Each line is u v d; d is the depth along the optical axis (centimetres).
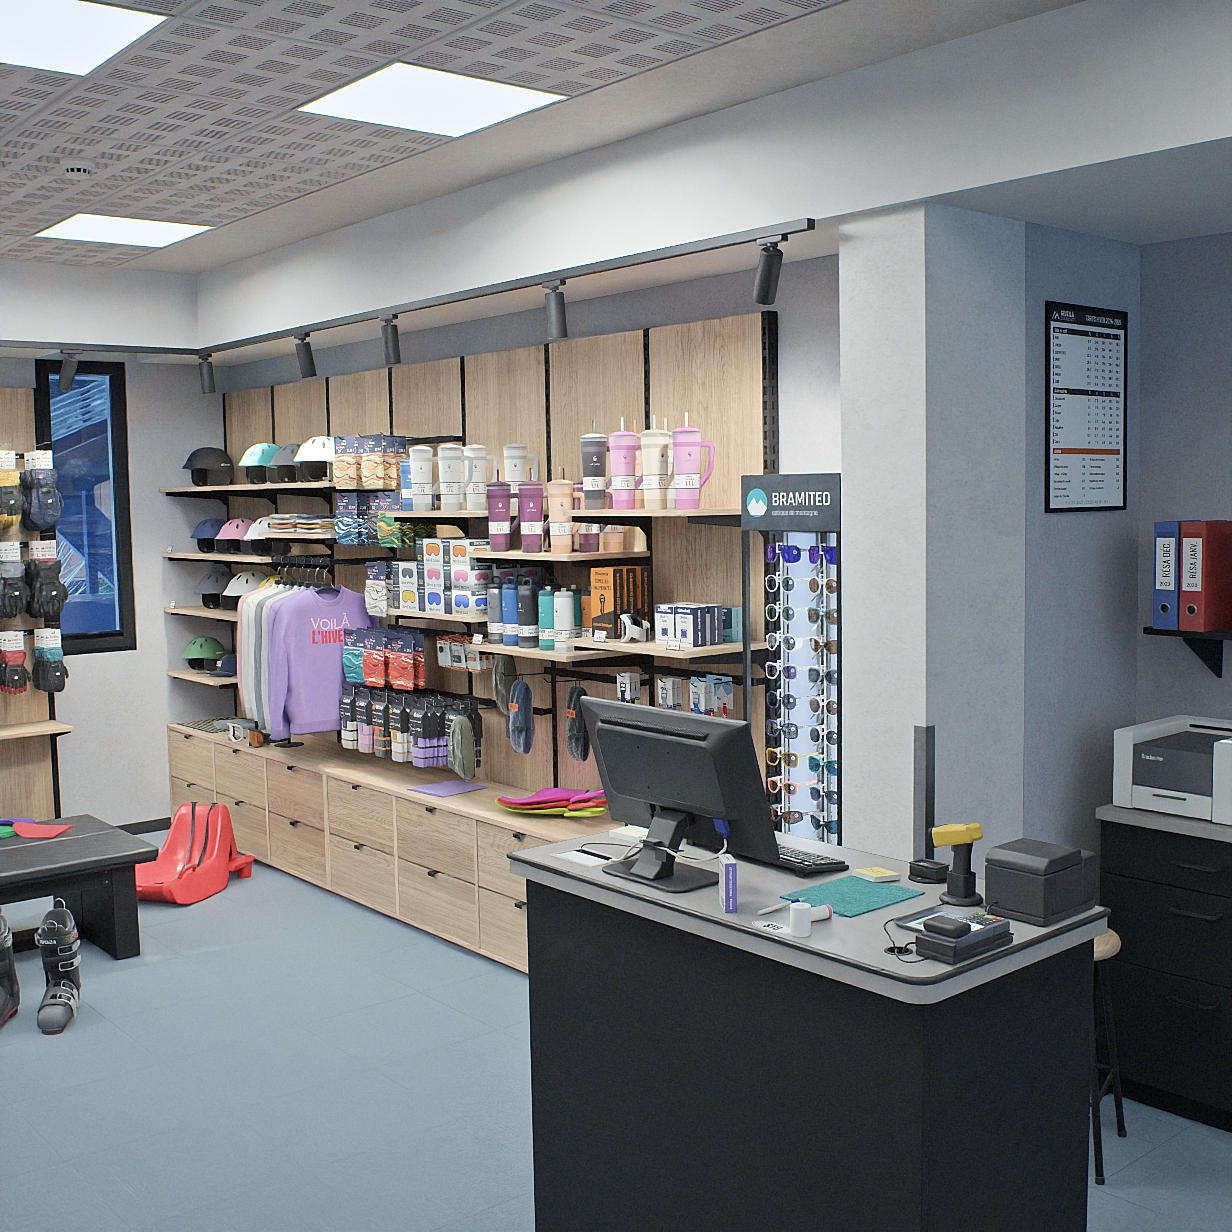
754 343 479.5
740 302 489.9
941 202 374.2
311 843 663.9
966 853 290.2
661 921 297.9
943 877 307.6
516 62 370.9
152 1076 450.1
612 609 500.6
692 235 434.6
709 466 464.6
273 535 674.1
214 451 765.6
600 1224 327.3
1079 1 327.8
